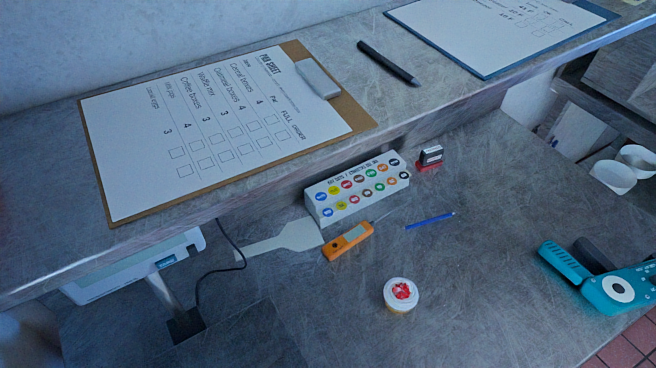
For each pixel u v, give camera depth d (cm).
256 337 66.4
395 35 62.7
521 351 72.3
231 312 76.5
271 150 45.8
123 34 51.2
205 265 82.9
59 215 40.3
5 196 41.8
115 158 44.8
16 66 47.6
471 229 89.0
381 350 72.2
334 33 63.0
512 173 99.8
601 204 93.7
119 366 70.3
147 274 52.8
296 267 82.7
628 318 76.4
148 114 49.6
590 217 91.3
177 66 57.0
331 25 64.6
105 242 38.3
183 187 42.2
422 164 98.3
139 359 71.1
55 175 43.7
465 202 93.8
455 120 107.1
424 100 52.4
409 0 70.1
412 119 50.2
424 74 56.1
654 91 113.2
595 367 154.3
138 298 78.3
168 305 63.2
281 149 45.9
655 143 106.6
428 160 97.3
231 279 80.9
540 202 94.0
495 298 78.7
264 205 87.9
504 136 108.4
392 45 60.9
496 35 62.0
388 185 91.8
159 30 53.2
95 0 47.2
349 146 47.0
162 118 49.2
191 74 55.1
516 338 73.8
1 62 46.6
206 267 82.6
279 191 87.3
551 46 60.2
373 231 87.6
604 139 206.6
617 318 76.4
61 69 50.3
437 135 107.5
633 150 191.3
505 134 108.9
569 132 170.2
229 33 58.6
